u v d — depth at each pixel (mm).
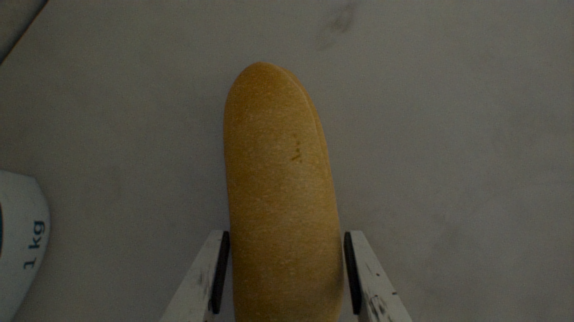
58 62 197
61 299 178
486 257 176
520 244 177
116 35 198
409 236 179
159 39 197
